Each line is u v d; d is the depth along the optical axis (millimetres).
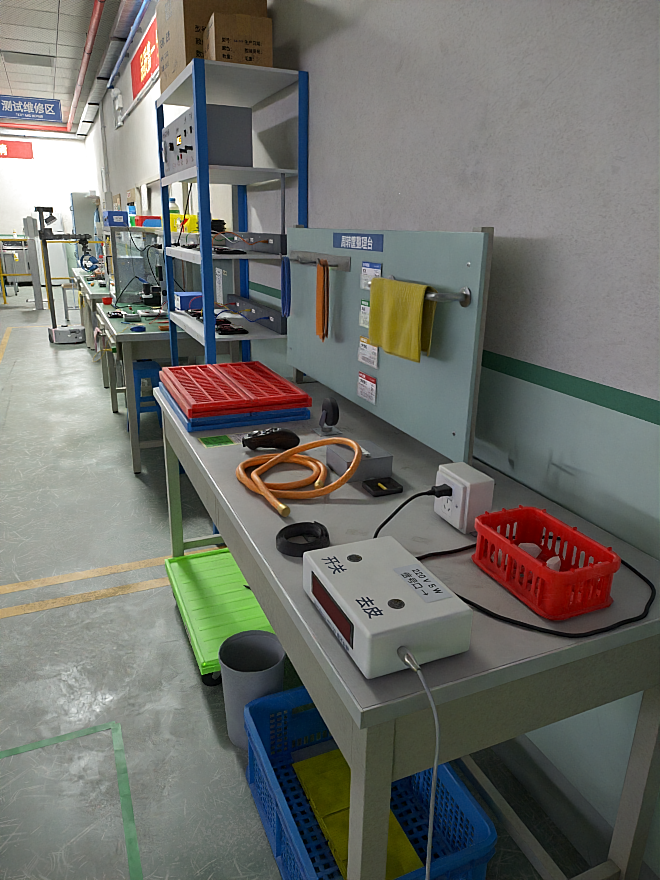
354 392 1732
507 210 1328
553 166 1196
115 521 2784
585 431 1194
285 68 2388
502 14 1278
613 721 1209
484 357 1455
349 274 1680
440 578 987
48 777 1496
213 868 1292
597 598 904
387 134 1748
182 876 1275
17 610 2133
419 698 744
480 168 1395
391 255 1462
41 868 1285
